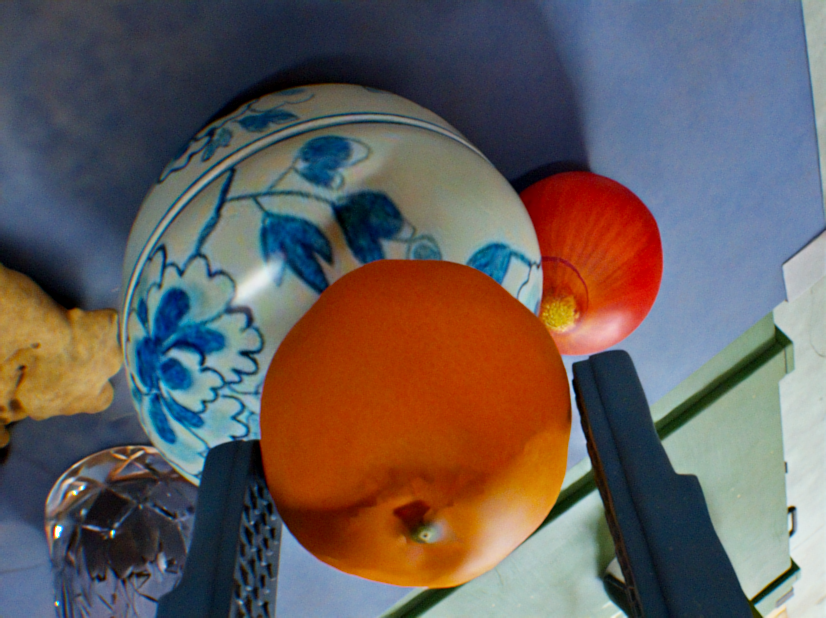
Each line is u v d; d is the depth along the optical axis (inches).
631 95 13.04
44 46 7.10
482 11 10.43
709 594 4.22
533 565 30.28
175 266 6.82
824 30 51.09
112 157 8.48
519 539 5.57
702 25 12.89
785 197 17.47
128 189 8.87
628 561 4.51
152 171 8.95
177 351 7.05
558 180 11.92
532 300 9.67
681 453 30.35
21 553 10.94
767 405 33.20
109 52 7.67
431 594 27.31
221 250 6.83
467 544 5.24
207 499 5.05
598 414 5.41
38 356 8.43
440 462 4.83
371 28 9.63
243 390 7.41
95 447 10.82
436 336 4.94
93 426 10.59
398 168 7.56
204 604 4.36
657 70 13.00
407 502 4.89
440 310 5.05
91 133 8.11
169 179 7.42
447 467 4.85
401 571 5.26
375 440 4.72
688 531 4.58
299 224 7.05
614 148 13.61
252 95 9.21
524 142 12.40
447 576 5.43
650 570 4.42
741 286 18.74
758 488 38.64
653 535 4.57
